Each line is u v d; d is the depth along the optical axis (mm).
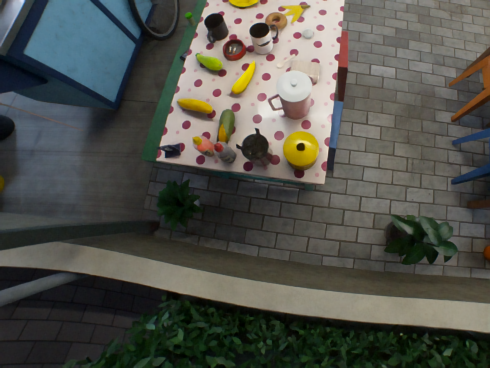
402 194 1670
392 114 1807
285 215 1640
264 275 1145
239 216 1636
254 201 1660
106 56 1410
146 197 1658
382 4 2053
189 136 988
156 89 1854
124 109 1815
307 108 945
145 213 1632
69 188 1668
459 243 1590
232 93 1032
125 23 1509
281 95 829
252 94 1031
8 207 1636
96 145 1746
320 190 1679
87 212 1628
